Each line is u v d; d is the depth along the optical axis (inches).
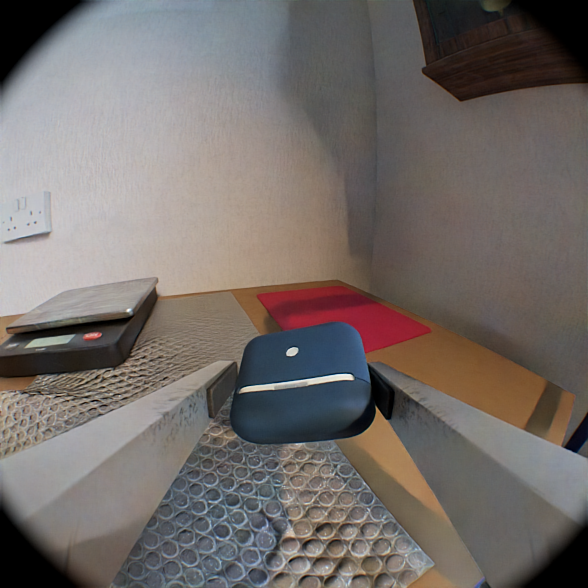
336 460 4.95
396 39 14.25
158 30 9.59
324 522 3.36
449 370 8.39
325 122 19.08
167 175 15.44
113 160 13.03
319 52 16.00
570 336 8.03
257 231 20.03
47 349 5.80
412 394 2.19
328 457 5.05
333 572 2.28
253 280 21.25
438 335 11.53
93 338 7.07
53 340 6.49
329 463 4.87
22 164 8.65
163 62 11.41
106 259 15.18
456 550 2.17
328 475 4.52
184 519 3.07
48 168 10.29
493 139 10.76
